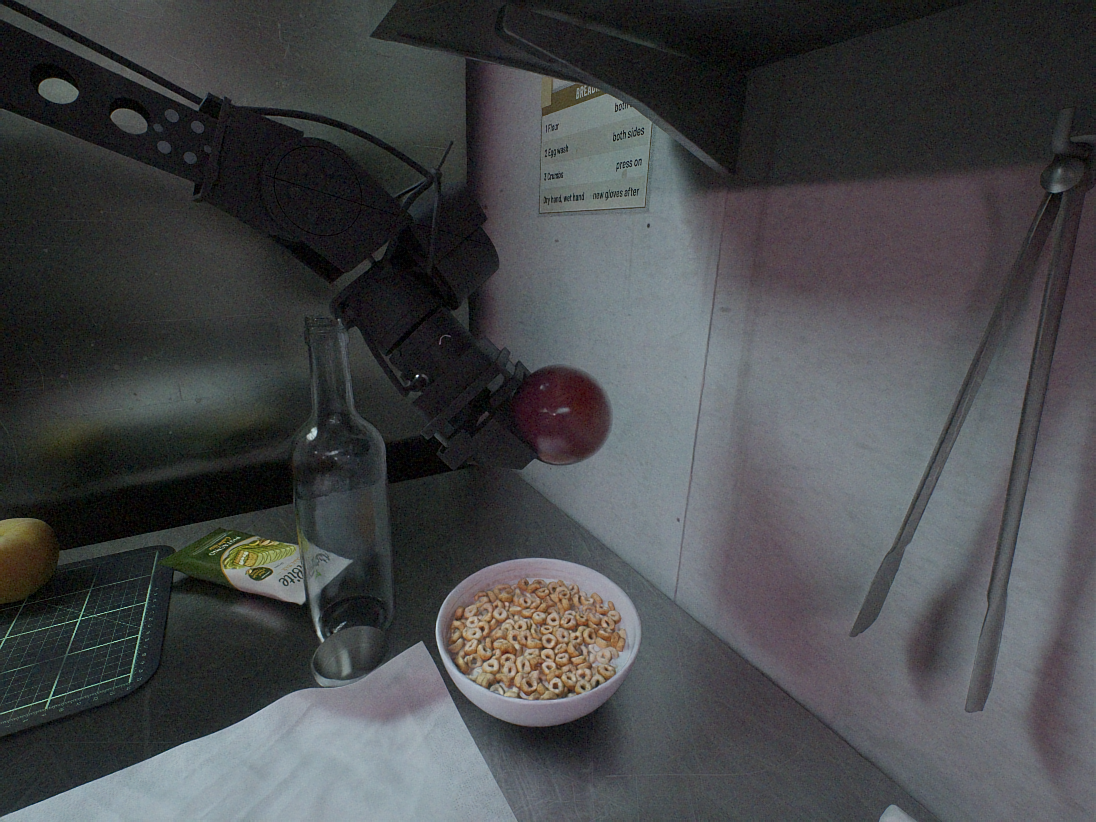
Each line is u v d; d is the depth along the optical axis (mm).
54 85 540
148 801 327
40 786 336
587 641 412
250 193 289
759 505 453
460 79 745
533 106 679
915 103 316
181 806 324
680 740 384
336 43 657
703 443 500
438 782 346
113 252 601
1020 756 313
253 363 708
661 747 378
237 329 687
